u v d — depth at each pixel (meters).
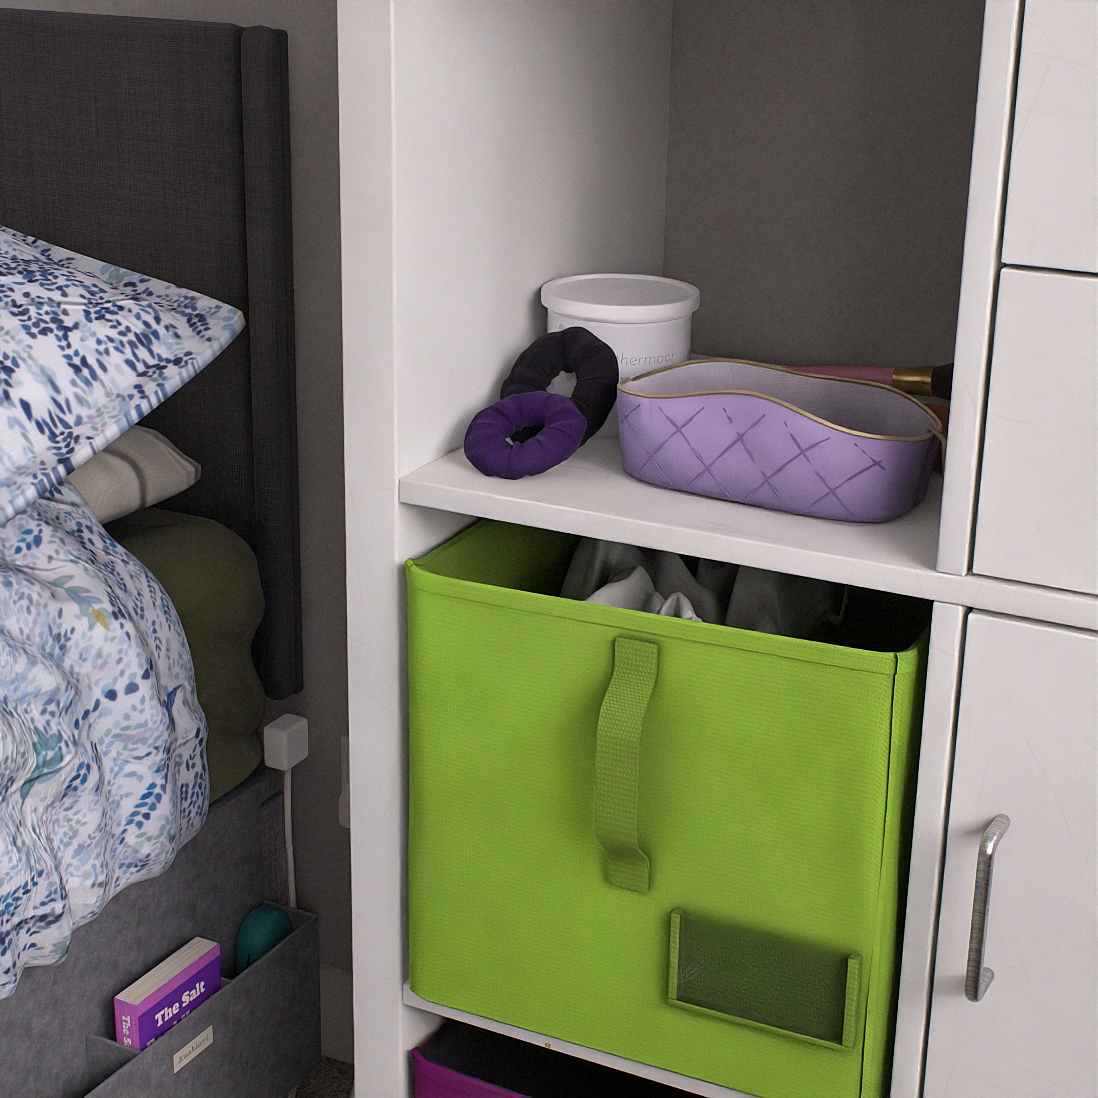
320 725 1.837
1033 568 1.050
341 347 1.706
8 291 1.351
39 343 1.324
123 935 1.567
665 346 1.298
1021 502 1.043
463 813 1.247
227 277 1.628
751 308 1.523
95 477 1.564
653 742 1.173
